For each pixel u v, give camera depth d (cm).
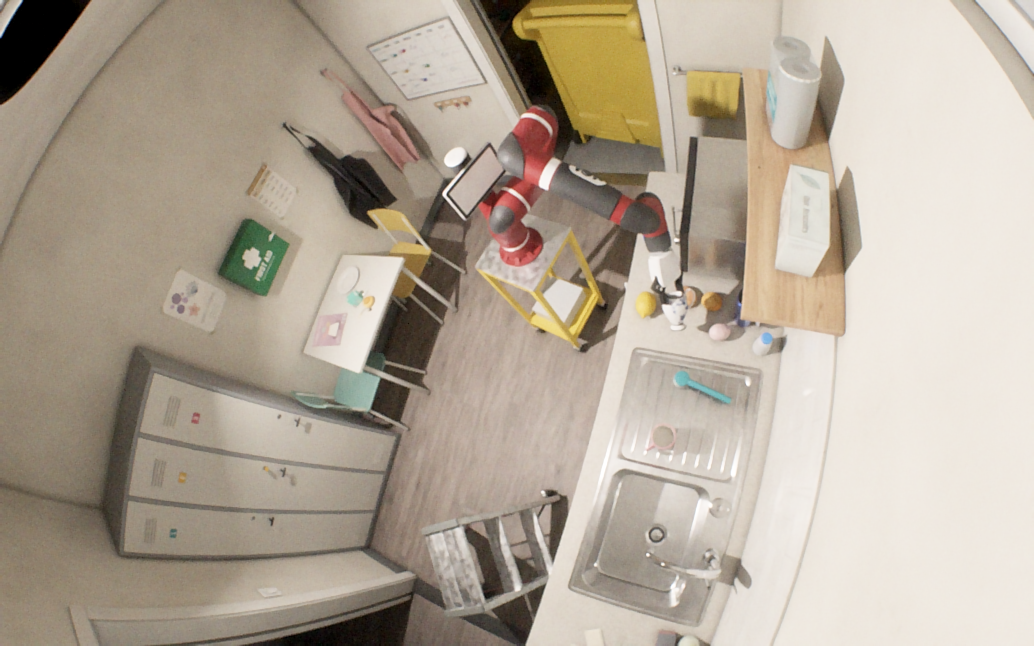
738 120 179.6
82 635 42.3
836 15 52.4
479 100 228.0
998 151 15.7
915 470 29.6
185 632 85.6
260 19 144.2
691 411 124.1
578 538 122.9
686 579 105.3
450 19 167.5
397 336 302.1
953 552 17.9
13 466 64.2
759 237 75.7
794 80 60.7
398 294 253.8
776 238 74.1
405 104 244.9
